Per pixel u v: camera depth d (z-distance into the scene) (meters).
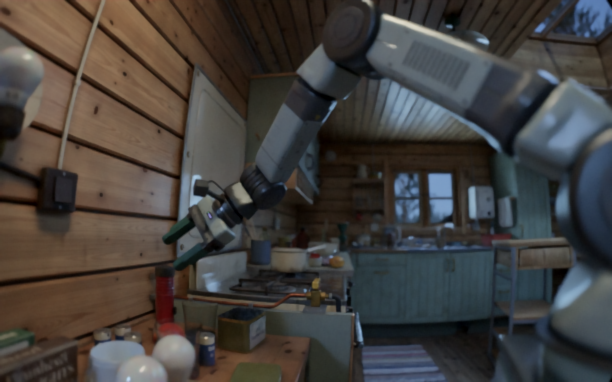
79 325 0.487
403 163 3.369
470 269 2.570
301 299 0.844
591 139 0.167
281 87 1.613
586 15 11.715
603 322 0.138
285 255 1.192
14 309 0.357
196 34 0.999
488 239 2.675
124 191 0.664
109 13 0.549
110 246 0.608
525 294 2.436
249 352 0.563
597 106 0.164
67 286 0.470
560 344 0.163
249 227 1.693
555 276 2.891
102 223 0.586
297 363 0.522
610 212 0.145
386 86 2.083
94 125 0.554
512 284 1.596
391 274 2.675
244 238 1.596
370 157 3.446
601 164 0.152
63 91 0.459
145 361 0.268
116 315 0.604
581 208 0.159
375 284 2.682
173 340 0.341
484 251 2.570
